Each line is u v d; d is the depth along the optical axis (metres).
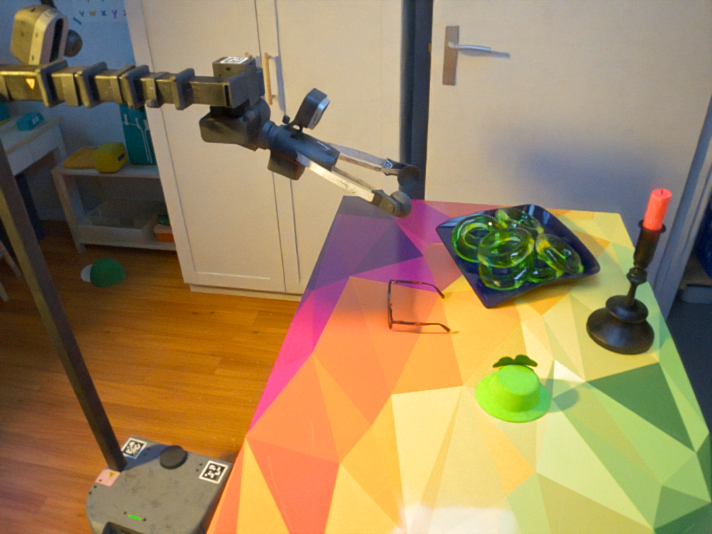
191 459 1.537
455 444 0.885
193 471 1.504
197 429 1.826
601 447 0.868
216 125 0.788
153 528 1.363
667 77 1.650
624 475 0.823
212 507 1.433
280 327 2.243
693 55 1.599
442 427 0.914
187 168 2.073
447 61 1.744
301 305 1.190
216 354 2.121
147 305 2.379
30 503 1.592
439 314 1.154
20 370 2.061
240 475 0.847
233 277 2.318
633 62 1.646
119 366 2.075
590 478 0.822
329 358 1.056
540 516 0.775
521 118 1.809
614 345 1.038
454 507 0.793
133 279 2.541
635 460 0.844
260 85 0.810
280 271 2.257
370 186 0.831
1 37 2.476
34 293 1.162
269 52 1.769
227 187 2.089
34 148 2.469
